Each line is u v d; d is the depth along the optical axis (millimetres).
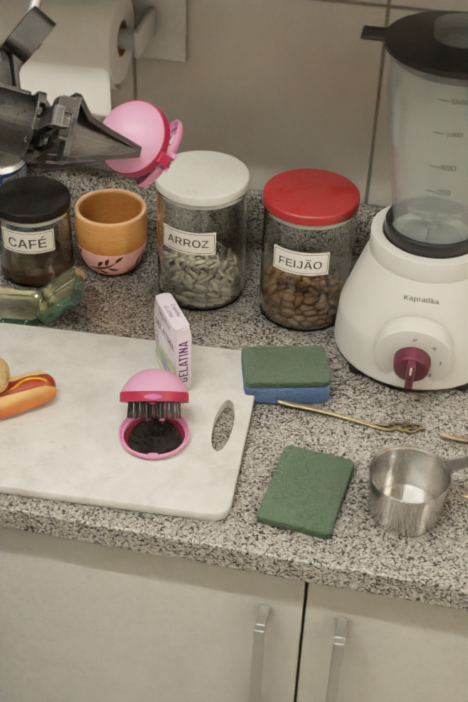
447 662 1182
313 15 1354
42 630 1293
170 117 1474
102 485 1162
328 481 1178
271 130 1456
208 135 1479
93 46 1305
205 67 1423
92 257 1439
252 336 1378
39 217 1379
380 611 1156
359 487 1185
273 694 1276
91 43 1304
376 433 1250
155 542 1134
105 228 1404
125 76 1398
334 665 1169
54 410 1249
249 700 1235
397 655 1192
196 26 1393
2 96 1032
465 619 1137
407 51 1111
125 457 1195
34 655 1326
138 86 1457
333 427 1256
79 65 1325
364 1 1331
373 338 1279
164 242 1374
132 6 1369
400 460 1169
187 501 1148
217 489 1162
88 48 1307
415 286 1241
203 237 1344
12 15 1313
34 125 1038
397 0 1322
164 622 1239
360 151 1448
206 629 1231
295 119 1440
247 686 1277
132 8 1370
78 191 1545
